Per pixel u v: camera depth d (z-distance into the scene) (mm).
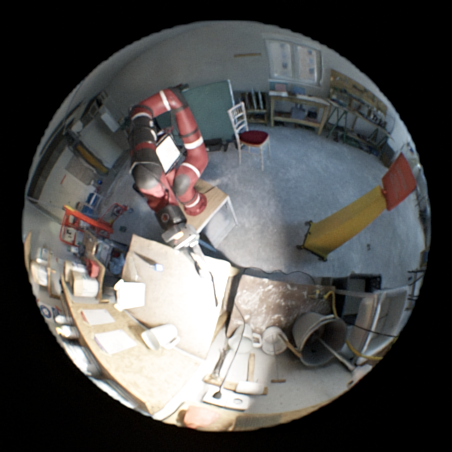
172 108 360
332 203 1343
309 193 1471
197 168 631
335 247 851
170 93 291
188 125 455
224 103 1479
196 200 852
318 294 699
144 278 668
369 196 398
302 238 1297
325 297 655
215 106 1552
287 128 2109
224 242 1485
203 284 591
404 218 761
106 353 171
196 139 543
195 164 619
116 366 142
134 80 1241
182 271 638
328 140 1784
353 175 1393
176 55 859
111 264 1074
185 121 431
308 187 1506
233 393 207
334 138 1713
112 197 2630
